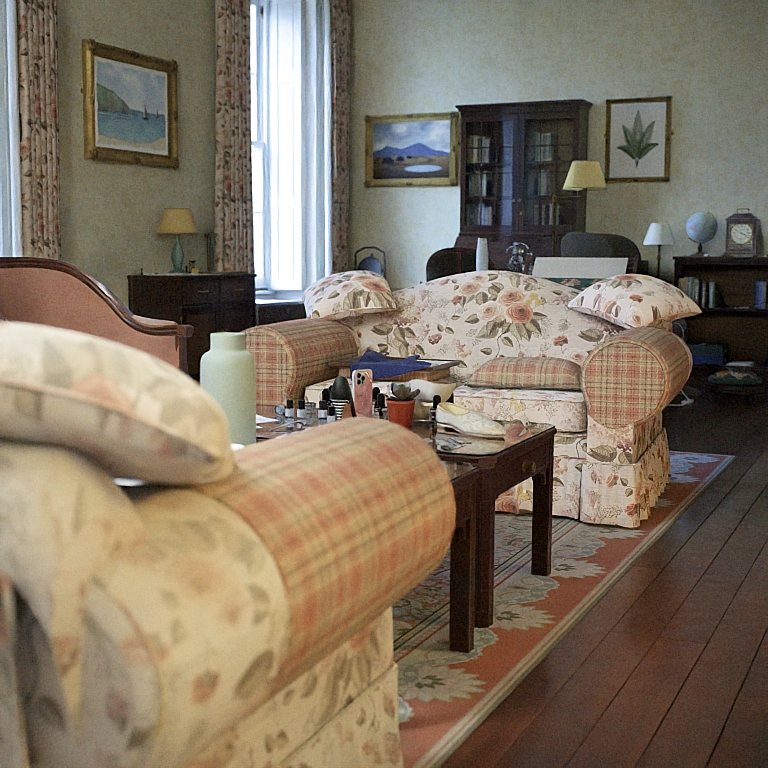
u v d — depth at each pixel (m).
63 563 1.126
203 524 1.334
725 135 9.035
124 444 1.171
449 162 9.981
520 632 2.900
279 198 10.004
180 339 4.433
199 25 8.300
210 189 8.534
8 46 6.435
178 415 1.170
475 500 2.735
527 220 9.721
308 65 9.869
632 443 3.959
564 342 4.713
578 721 2.362
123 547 1.208
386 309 4.895
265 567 1.355
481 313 4.837
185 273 7.914
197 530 1.317
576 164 7.963
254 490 1.458
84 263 7.305
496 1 9.696
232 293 8.040
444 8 9.892
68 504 1.155
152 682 1.140
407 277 10.273
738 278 9.054
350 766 1.834
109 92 7.403
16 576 1.123
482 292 4.857
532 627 2.939
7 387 1.157
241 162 8.556
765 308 8.845
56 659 1.123
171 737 1.168
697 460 5.328
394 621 2.981
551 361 4.356
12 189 6.503
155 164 7.828
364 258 10.186
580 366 4.537
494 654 2.740
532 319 4.770
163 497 1.371
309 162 9.953
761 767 2.153
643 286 4.559
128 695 1.140
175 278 7.481
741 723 2.355
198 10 8.280
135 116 7.656
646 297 4.496
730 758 2.191
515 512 4.148
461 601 2.741
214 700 1.233
